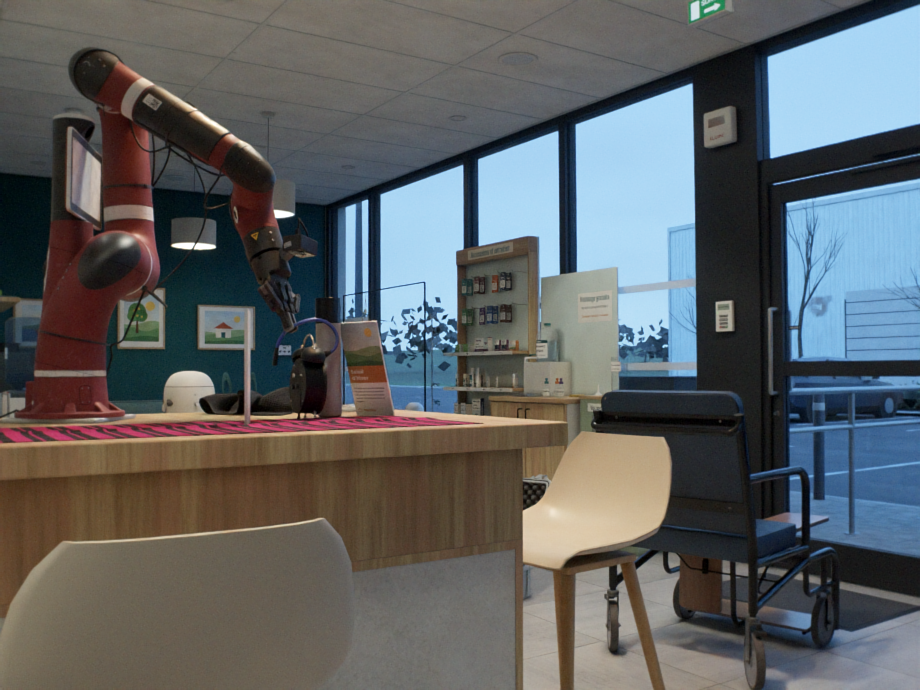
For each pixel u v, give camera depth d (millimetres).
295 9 4346
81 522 1302
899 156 4103
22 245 7885
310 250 1849
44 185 7996
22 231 7887
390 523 1591
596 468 2395
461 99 5844
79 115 1728
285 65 5157
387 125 6461
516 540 1746
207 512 1408
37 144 6855
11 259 7832
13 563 1249
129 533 1340
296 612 1007
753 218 4800
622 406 3208
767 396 4740
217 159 1765
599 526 2287
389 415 1912
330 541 1025
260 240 1852
